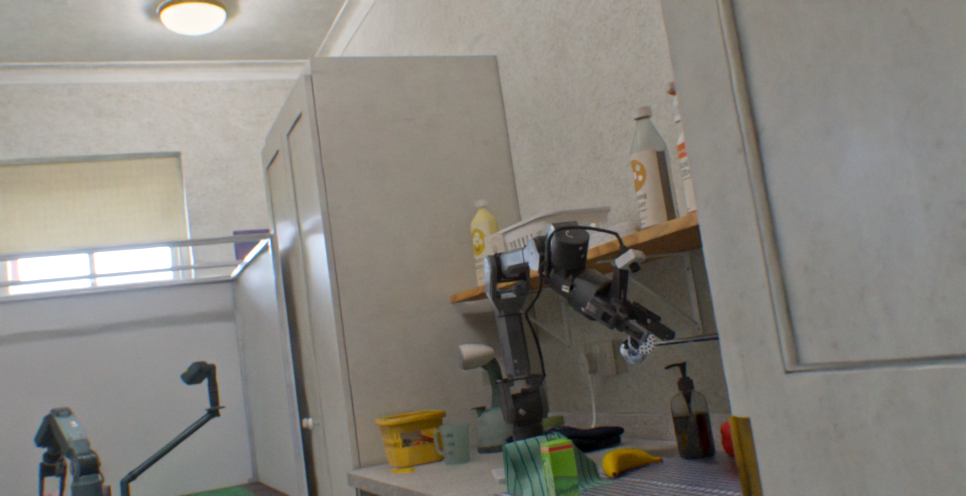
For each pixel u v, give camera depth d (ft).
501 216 8.873
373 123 8.553
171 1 12.329
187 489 12.081
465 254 8.672
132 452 11.908
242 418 12.490
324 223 8.234
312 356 9.159
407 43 11.633
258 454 12.207
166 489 11.986
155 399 12.118
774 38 2.569
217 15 12.616
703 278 6.303
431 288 8.493
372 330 8.225
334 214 8.274
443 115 8.827
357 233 8.323
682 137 5.263
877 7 2.227
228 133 14.968
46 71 14.028
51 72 14.064
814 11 2.420
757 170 2.660
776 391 2.653
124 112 14.429
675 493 4.541
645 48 6.707
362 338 8.180
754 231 2.680
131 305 12.199
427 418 7.532
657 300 6.855
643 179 5.565
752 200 2.678
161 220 14.487
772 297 2.643
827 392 2.463
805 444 2.560
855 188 2.343
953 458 2.108
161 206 14.523
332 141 8.380
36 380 11.630
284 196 9.784
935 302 2.147
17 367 11.574
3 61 13.604
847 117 2.346
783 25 2.531
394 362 8.250
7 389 11.492
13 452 11.402
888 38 2.205
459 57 8.992
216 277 12.609
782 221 2.605
